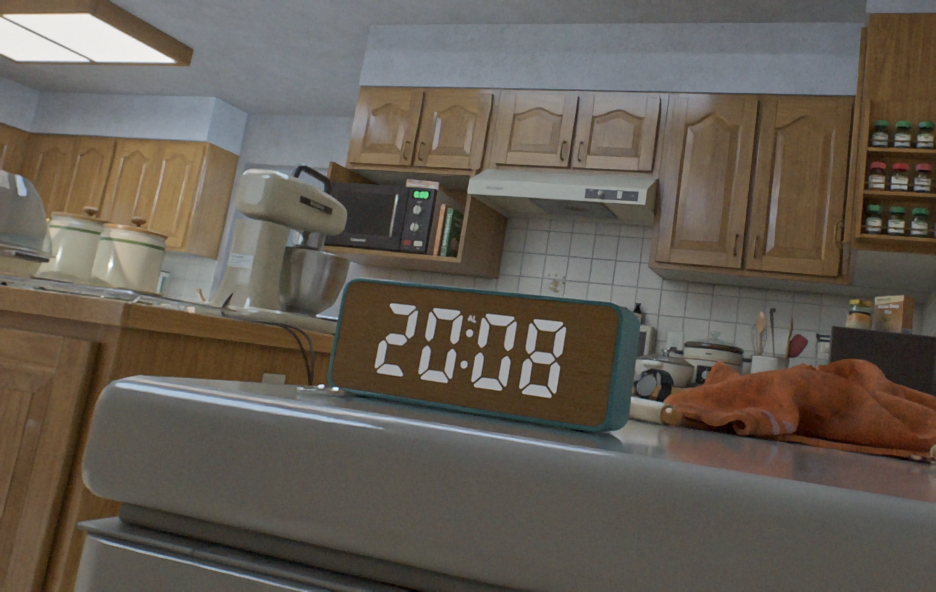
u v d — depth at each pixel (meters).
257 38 4.342
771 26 3.368
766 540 0.259
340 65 4.580
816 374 0.650
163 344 1.412
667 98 3.447
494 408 0.405
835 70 3.254
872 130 2.467
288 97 5.306
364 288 0.444
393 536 0.296
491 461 0.292
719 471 0.279
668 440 0.415
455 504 0.291
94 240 1.938
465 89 3.740
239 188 1.805
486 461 0.293
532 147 3.565
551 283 3.741
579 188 3.297
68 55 4.756
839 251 3.099
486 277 3.837
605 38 3.575
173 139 5.555
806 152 3.213
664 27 3.505
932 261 2.450
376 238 3.590
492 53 3.723
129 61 4.706
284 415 0.322
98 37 4.382
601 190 3.267
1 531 1.289
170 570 0.319
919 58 2.480
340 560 0.314
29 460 1.307
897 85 2.483
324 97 5.202
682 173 3.348
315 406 0.328
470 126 3.675
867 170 2.447
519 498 0.285
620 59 3.533
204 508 0.322
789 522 0.259
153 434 0.334
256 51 4.540
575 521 0.278
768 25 3.373
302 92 5.161
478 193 3.424
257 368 1.645
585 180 3.370
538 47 3.661
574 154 3.495
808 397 0.631
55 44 4.593
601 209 3.503
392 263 3.790
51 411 1.304
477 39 3.761
